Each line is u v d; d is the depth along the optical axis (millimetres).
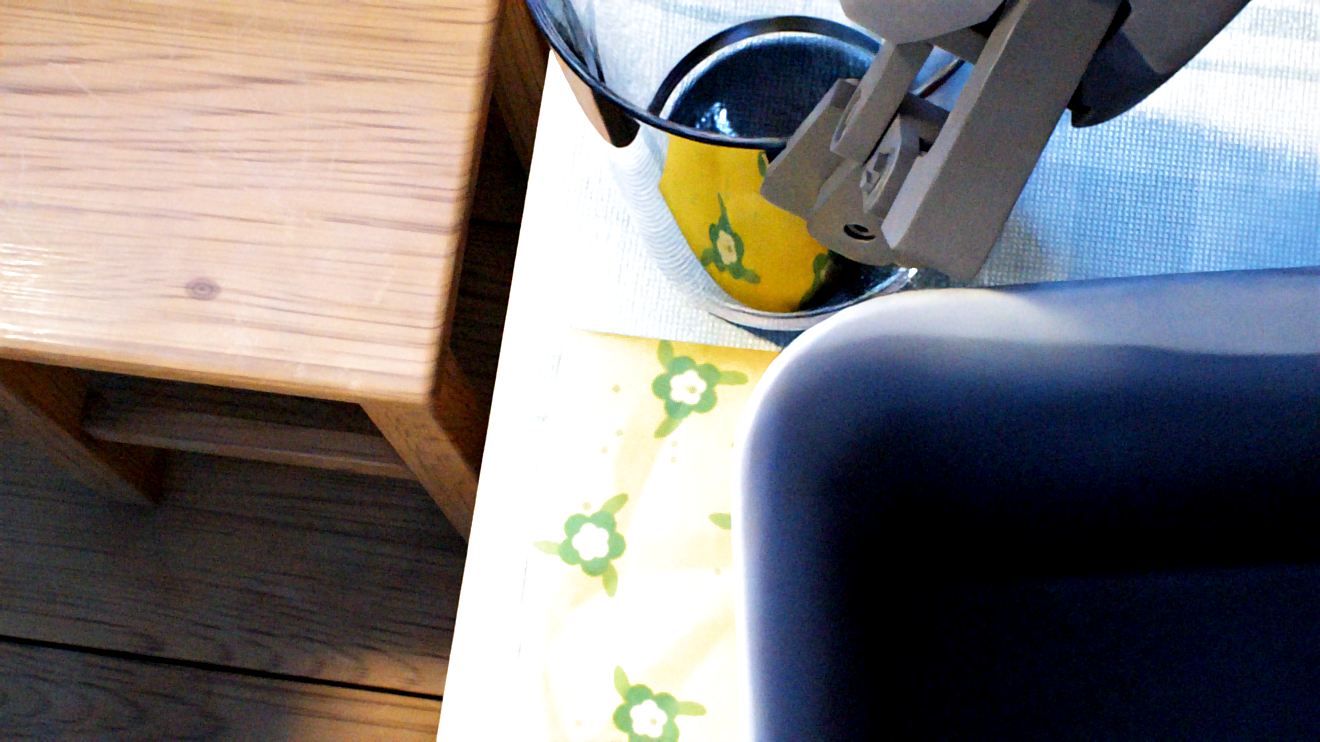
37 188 1066
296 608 1466
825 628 451
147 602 1473
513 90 1357
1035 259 592
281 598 1468
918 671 566
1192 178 594
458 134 1059
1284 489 507
